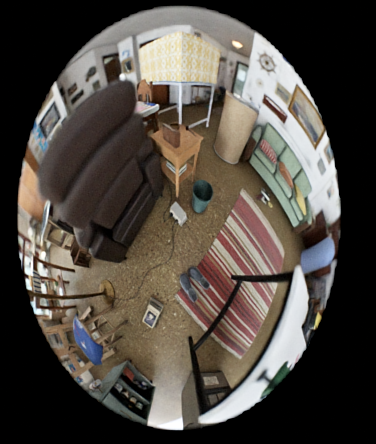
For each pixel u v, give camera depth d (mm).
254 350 500
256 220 1126
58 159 96
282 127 772
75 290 721
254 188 1323
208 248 1021
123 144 348
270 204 1235
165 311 805
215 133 1814
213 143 1656
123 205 616
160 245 1029
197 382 210
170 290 880
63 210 181
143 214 917
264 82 511
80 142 152
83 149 177
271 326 577
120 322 713
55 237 938
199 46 388
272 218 1145
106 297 768
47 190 84
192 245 1033
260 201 1242
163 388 381
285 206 1034
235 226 1098
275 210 1199
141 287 877
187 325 754
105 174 331
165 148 744
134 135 381
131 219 764
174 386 408
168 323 760
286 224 1108
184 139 772
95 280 841
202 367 536
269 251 970
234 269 931
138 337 675
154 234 1068
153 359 581
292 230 1017
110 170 349
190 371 521
